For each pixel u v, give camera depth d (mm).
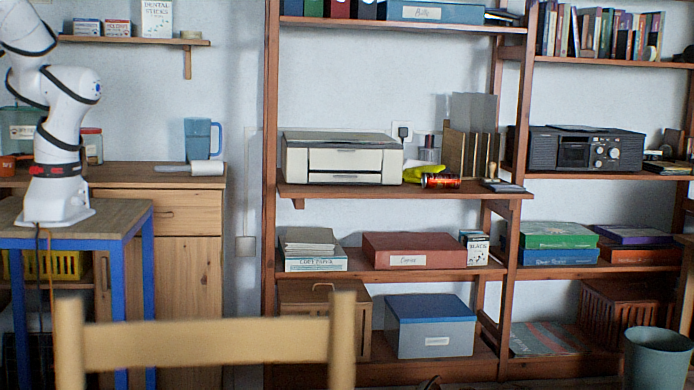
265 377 2420
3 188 2369
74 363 813
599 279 2867
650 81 2790
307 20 2202
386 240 2549
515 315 2902
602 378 2644
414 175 2369
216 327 864
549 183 2808
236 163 2590
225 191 2604
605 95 2771
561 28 2357
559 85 2731
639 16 2574
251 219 2641
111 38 2270
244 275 2680
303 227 2606
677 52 2784
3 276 2189
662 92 2808
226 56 2506
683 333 2533
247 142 2570
